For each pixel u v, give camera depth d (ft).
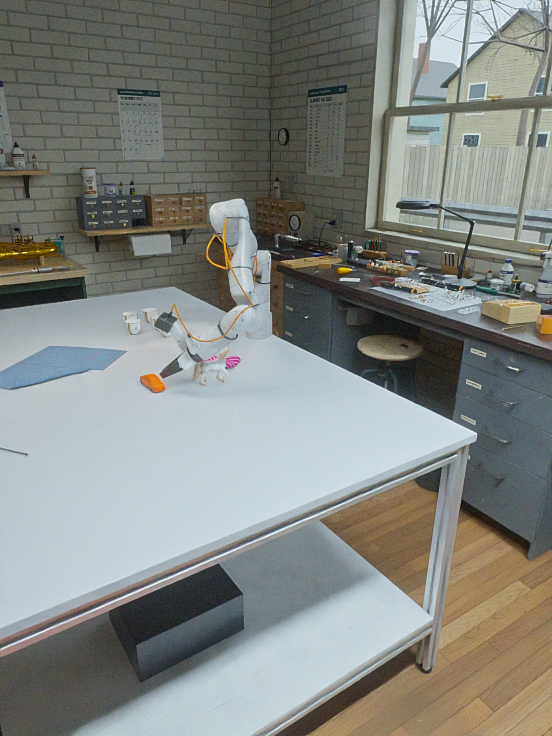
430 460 4.435
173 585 5.083
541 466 6.666
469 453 7.580
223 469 4.094
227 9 12.628
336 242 12.779
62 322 7.507
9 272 10.002
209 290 14.617
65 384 5.543
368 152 11.345
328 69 11.897
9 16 10.490
